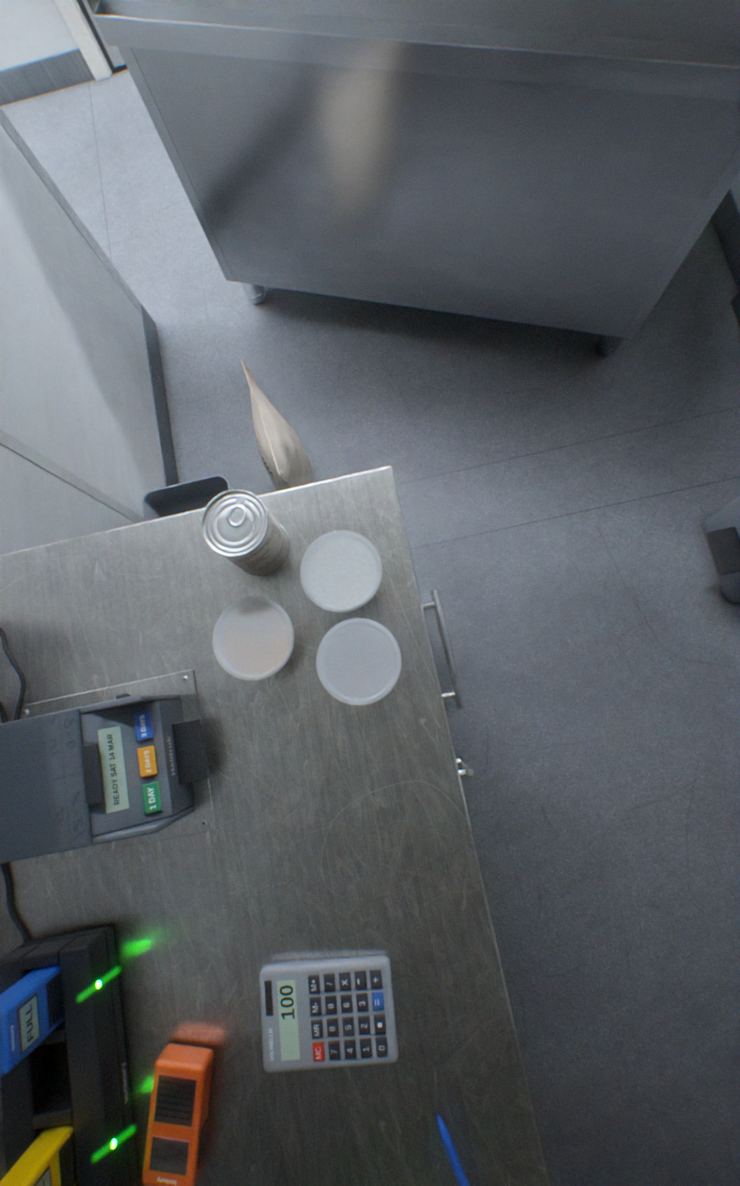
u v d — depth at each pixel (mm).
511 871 1445
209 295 1830
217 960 636
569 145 1032
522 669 1530
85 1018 584
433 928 620
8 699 713
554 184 1114
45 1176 525
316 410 1722
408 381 1710
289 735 672
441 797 643
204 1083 587
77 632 720
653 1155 1310
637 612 1527
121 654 709
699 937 1378
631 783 1454
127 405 1470
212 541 611
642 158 1024
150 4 984
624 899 1409
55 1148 546
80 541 742
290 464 1396
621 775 1459
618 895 1411
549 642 1535
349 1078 602
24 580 740
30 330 1083
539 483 1616
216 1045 621
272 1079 609
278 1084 608
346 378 1732
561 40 889
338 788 656
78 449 1170
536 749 1490
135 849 666
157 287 1854
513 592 1568
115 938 650
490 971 607
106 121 1996
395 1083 597
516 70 925
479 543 1602
